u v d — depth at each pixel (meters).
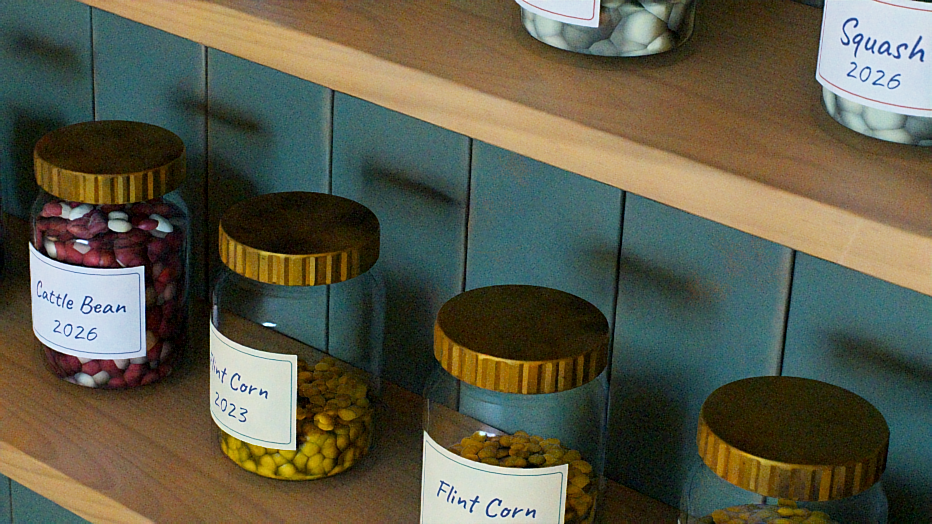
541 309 0.934
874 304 0.924
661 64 0.823
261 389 1.000
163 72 1.178
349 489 1.031
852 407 0.866
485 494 0.913
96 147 1.080
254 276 0.984
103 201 1.054
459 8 0.874
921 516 0.941
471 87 0.791
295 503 1.017
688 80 0.808
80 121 1.238
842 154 0.746
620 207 1.000
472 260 1.070
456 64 0.812
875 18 0.725
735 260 0.965
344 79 0.830
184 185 1.195
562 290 1.037
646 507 1.028
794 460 0.825
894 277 0.695
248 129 1.148
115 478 1.031
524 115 0.776
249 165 1.155
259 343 1.165
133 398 1.100
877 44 0.728
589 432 1.053
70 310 1.077
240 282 1.189
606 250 1.012
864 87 0.736
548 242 1.034
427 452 0.931
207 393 1.112
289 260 0.976
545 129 0.772
